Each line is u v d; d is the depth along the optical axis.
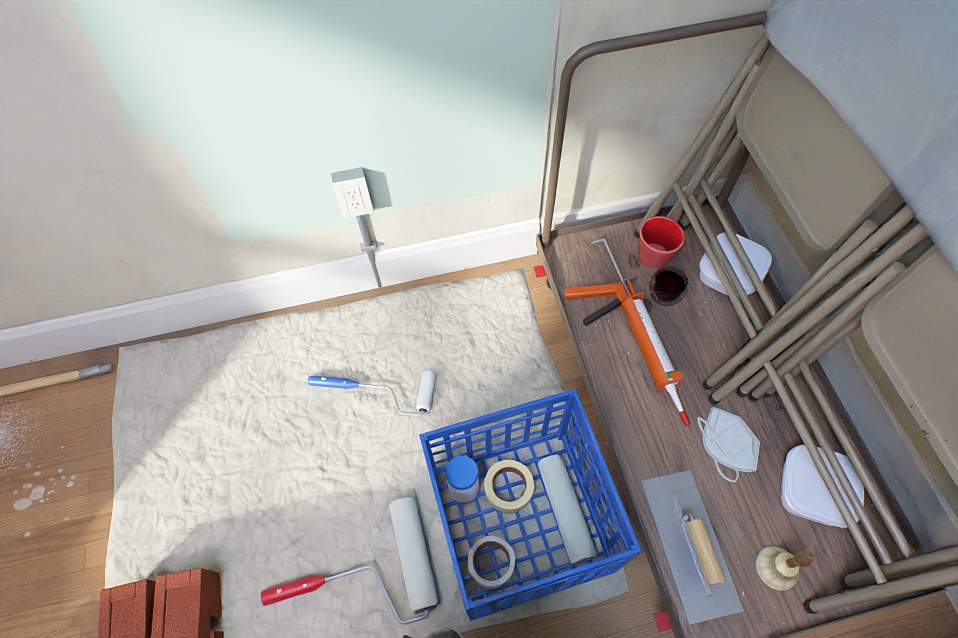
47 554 1.414
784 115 1.157
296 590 1.337
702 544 1.191
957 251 0.874
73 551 1.417
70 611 1.356
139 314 1.588
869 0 0.944
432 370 1.618
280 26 1.041
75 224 1.302
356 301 1.724
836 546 1.266
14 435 1.553
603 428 1.390
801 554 1.126
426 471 1.490
